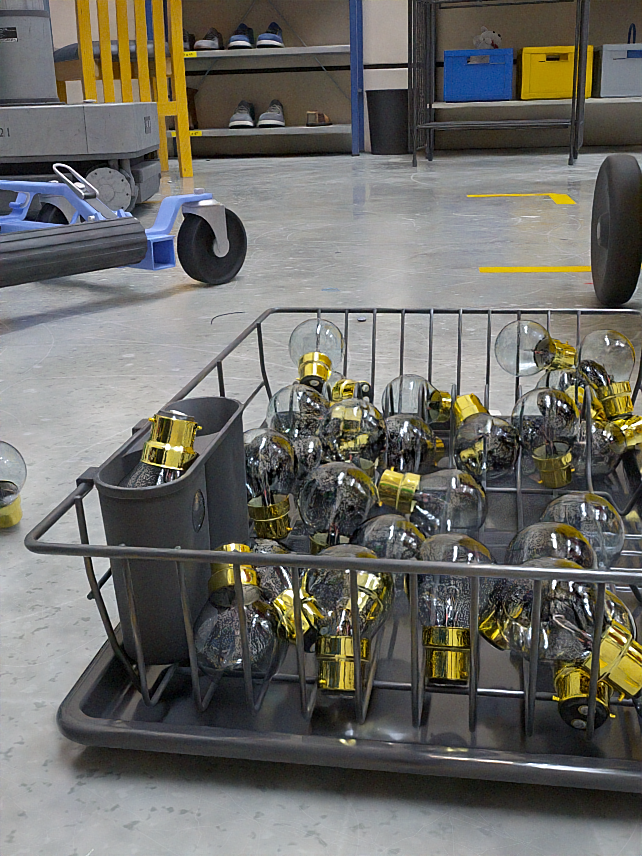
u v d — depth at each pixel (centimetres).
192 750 43.2
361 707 42.9
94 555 41.2
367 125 507.0
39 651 55.1
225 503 54.4
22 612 59.4
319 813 42.0
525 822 41.1
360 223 231.6
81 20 353.7
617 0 474.6
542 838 40.2
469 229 215.8
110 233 141.6
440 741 45.4
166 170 422.7
